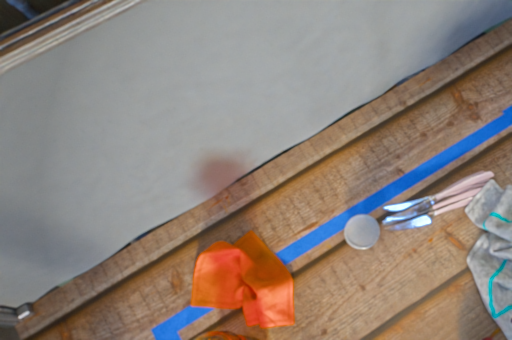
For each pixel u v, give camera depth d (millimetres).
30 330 1012
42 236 873
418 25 1025
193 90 798
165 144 862
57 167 759
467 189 1095
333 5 824
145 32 655
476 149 1139
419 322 1029
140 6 618
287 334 1018
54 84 637
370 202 1099
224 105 874
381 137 1143
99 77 669
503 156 1136
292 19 798
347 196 1103
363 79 1073
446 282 1053
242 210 1090
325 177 1114
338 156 1129
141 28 646
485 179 1097
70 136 722
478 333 1025
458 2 1039
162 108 789
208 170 1007
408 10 964
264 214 1088
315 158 1126
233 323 1022
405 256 1067
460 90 1181
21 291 976
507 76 1193
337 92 1062
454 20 1088
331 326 1024
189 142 899
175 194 1006
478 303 1042
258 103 926
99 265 1051
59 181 789
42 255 913
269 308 1020
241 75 833
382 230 1082
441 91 1179
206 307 1030
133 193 924
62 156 745
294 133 1090
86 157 776
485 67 1199
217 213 1087
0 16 1274
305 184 1109
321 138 1140
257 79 865
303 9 794
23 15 1306
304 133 1112
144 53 682
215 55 760
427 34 1072
